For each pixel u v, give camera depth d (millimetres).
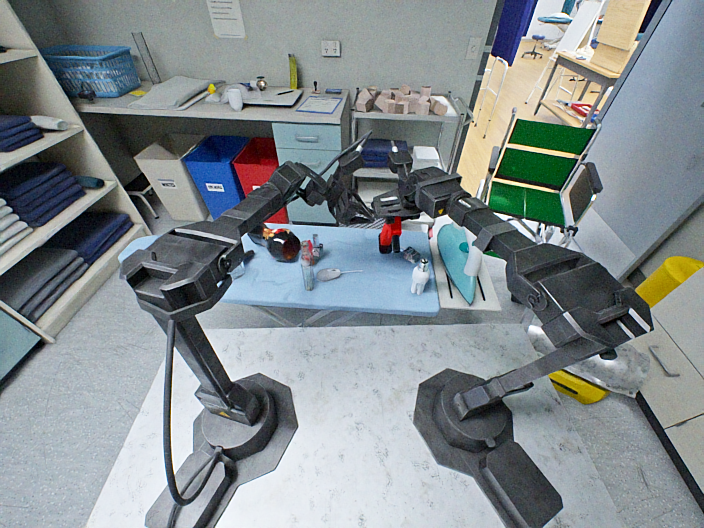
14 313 1419
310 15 1823
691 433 1142
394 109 1749
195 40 1956
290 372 694
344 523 505
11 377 1475
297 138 1756
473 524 507
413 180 531
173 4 1832
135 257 327
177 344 383
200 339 379
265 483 542
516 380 410
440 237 929
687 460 1150
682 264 1465
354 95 2122
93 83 1810
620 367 1205
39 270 1611
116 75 1930
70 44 2015
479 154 3452
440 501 528
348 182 2551
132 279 312
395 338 764
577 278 312
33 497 1143
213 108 1742
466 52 1897
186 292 328
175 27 1914
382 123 2245
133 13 1878
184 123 2350
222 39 1941
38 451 1252
